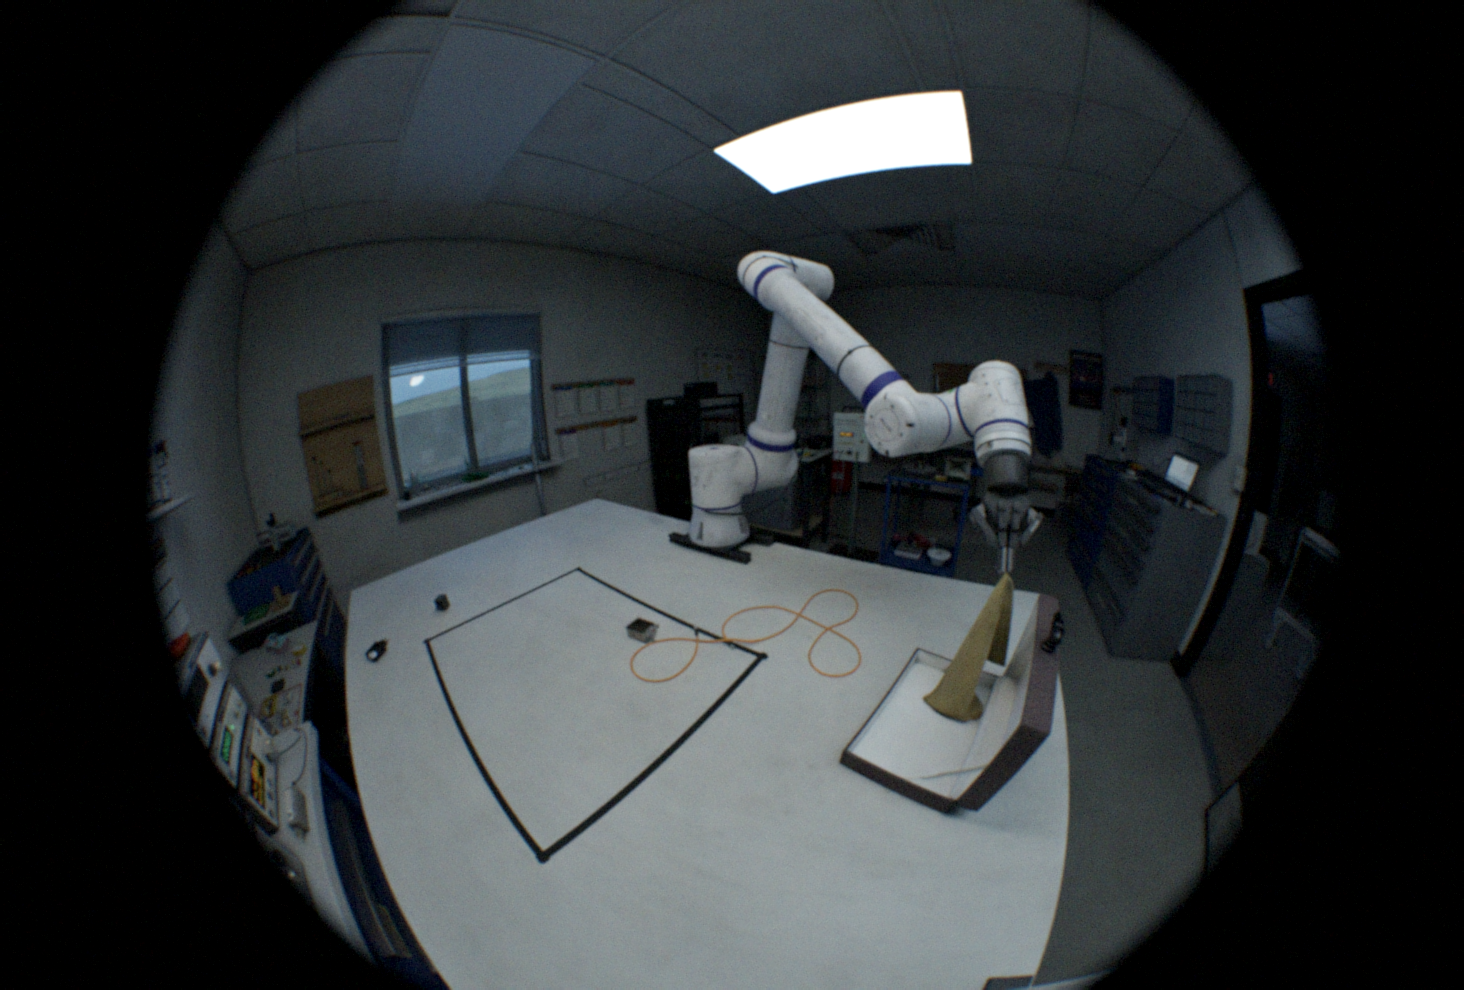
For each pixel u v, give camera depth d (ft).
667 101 2.579
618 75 1.886
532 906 0.483
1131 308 4.849
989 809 0.863
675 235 7.367
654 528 4.330
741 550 3.459
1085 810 1.508
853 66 1.845
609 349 8.778
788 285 2.238
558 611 2.578
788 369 3.138
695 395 9.390
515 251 5.807
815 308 2.076
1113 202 2.263
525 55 1.030
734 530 3.553
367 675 1.333
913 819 0.949
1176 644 2.569
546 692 1.726
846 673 1.913
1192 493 2.965
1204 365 2.202
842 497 13.567
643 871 0.788
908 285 11.139
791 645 2.234
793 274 2.319
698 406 8.979
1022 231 4.941
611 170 4.074
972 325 10.252
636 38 1.322
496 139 2.275
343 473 3.603
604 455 9.264
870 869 0.764
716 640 2.263
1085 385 8.196
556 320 7.266
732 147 3.835
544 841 0.817
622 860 0.823
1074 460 9.140
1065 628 4.775
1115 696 2.820
